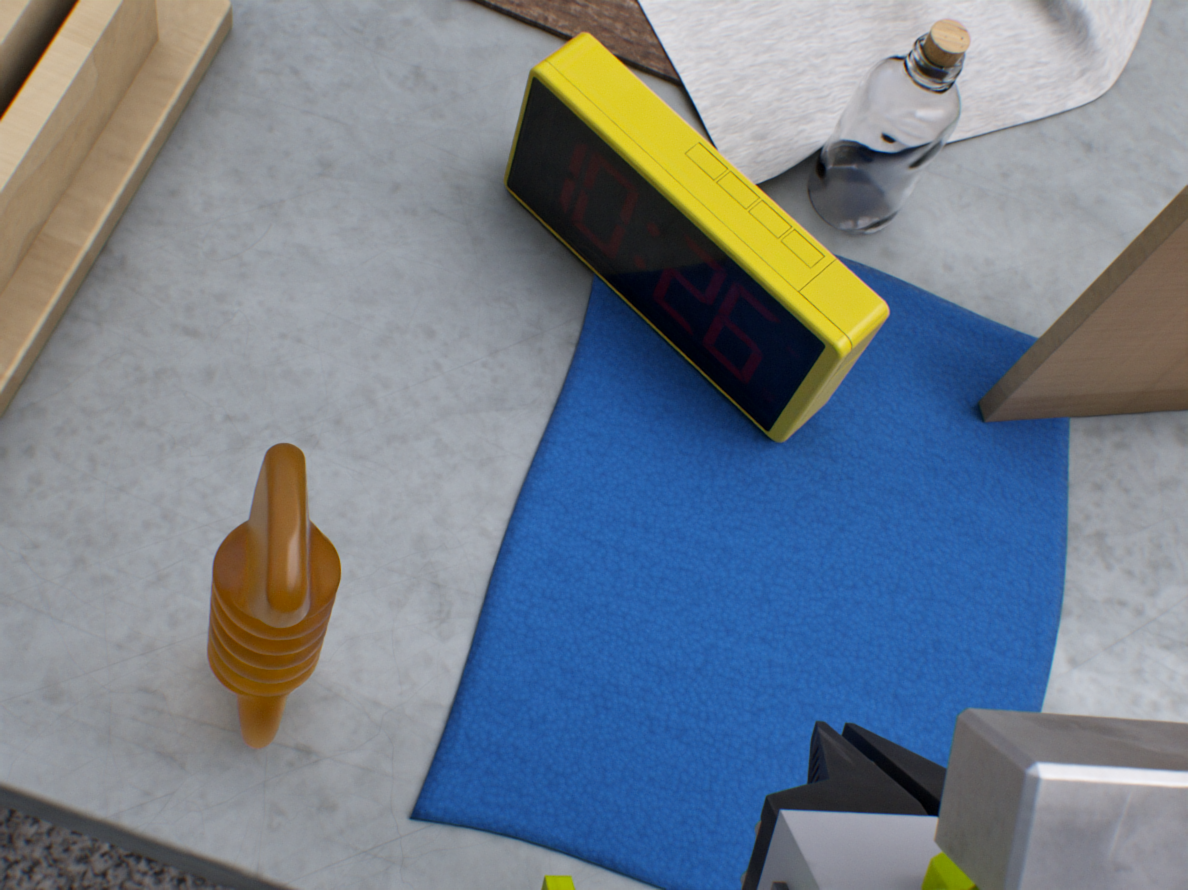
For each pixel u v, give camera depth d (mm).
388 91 623
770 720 540
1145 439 623
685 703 537
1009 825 242
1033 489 601
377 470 552
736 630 552
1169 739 260
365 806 502
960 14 700
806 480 584
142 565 521
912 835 338
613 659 538
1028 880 240
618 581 551
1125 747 252
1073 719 262
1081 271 654
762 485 579
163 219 578
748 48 664
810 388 547
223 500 536
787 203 639
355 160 606
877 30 683
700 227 536
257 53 618
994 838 245
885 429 600
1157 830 244
